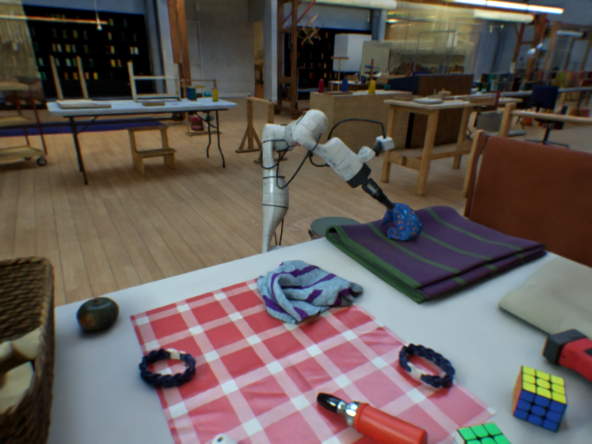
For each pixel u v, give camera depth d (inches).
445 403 23.87
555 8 447.33
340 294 32.63
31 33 337.50
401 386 25.00
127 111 149.70
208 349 27.77
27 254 100.91
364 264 39.17
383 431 20.32
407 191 154.95
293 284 33.23
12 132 248.10
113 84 369.49
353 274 37.85
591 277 36.51
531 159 53.80
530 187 54.63
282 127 51.36
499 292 35.46
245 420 22.46
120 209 131.09
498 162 57.83
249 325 30.29
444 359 26.08
